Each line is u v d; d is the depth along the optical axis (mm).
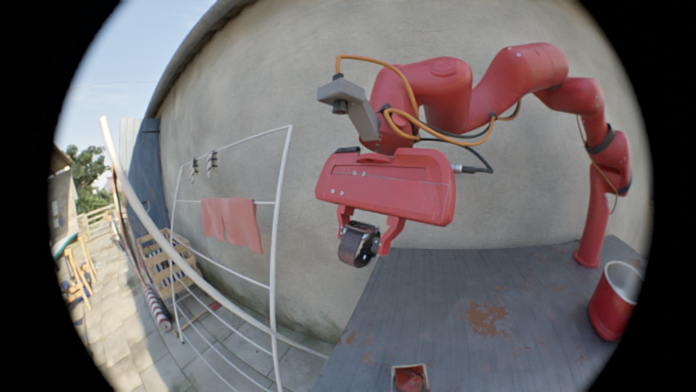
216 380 485
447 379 144
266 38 597
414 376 150
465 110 200
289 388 571
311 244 745
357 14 452
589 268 168
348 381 171
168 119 1172
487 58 356
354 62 514
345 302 763
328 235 703
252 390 505
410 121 191
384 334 255
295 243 778
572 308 124
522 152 393
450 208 152
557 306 159
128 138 892
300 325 953
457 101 179
